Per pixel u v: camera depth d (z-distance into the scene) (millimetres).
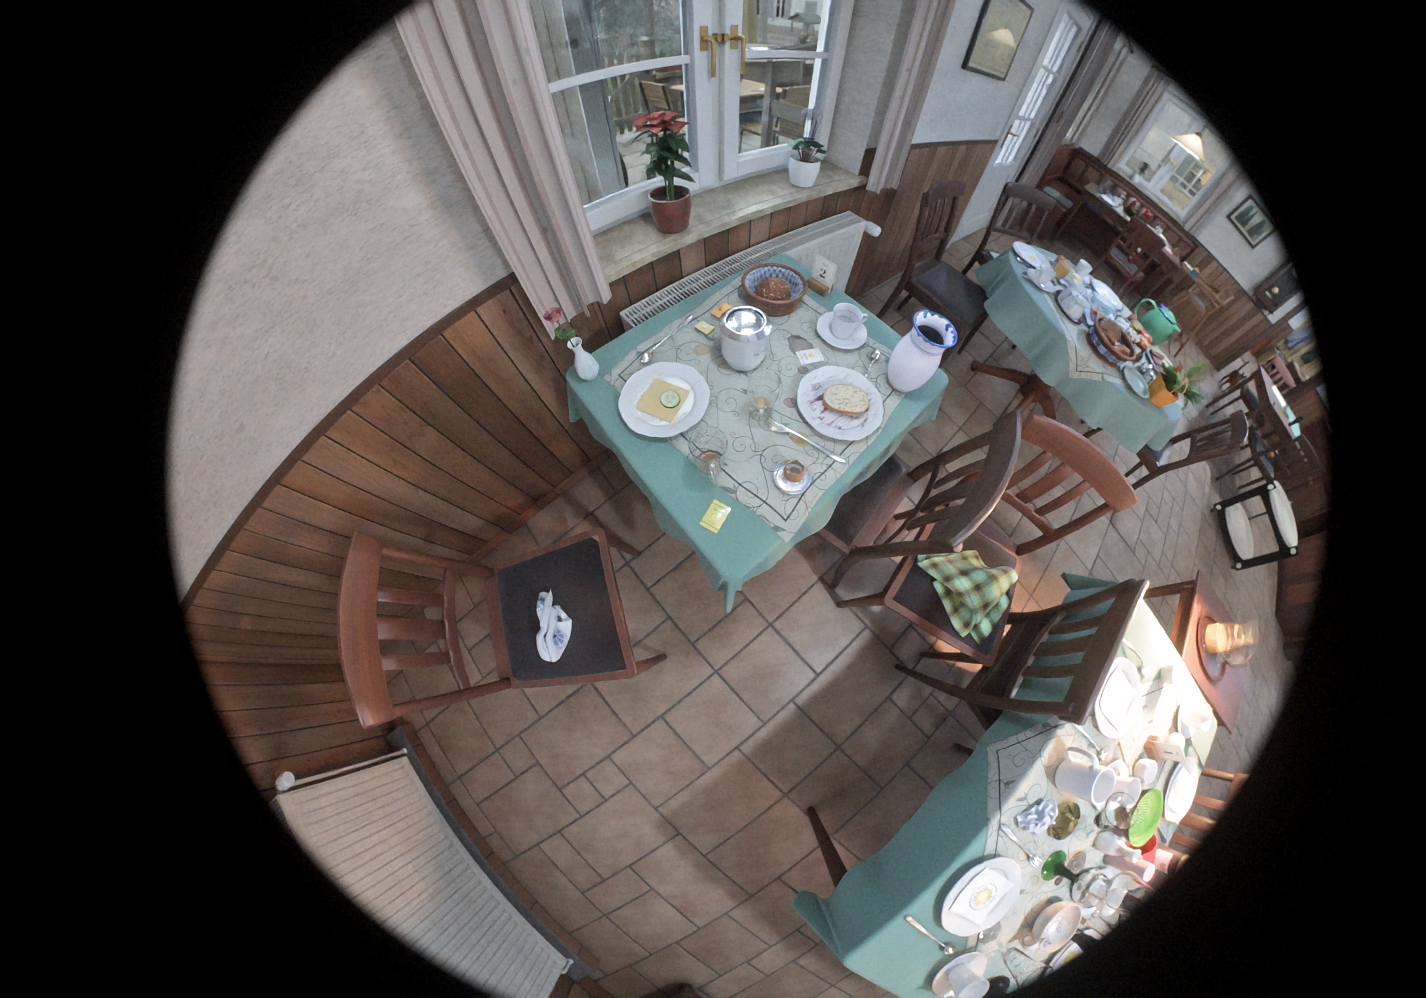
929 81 758
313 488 557
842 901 505
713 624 1315
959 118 1150
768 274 945
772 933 801
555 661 817
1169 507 1617
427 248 481
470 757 1011
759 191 1032
